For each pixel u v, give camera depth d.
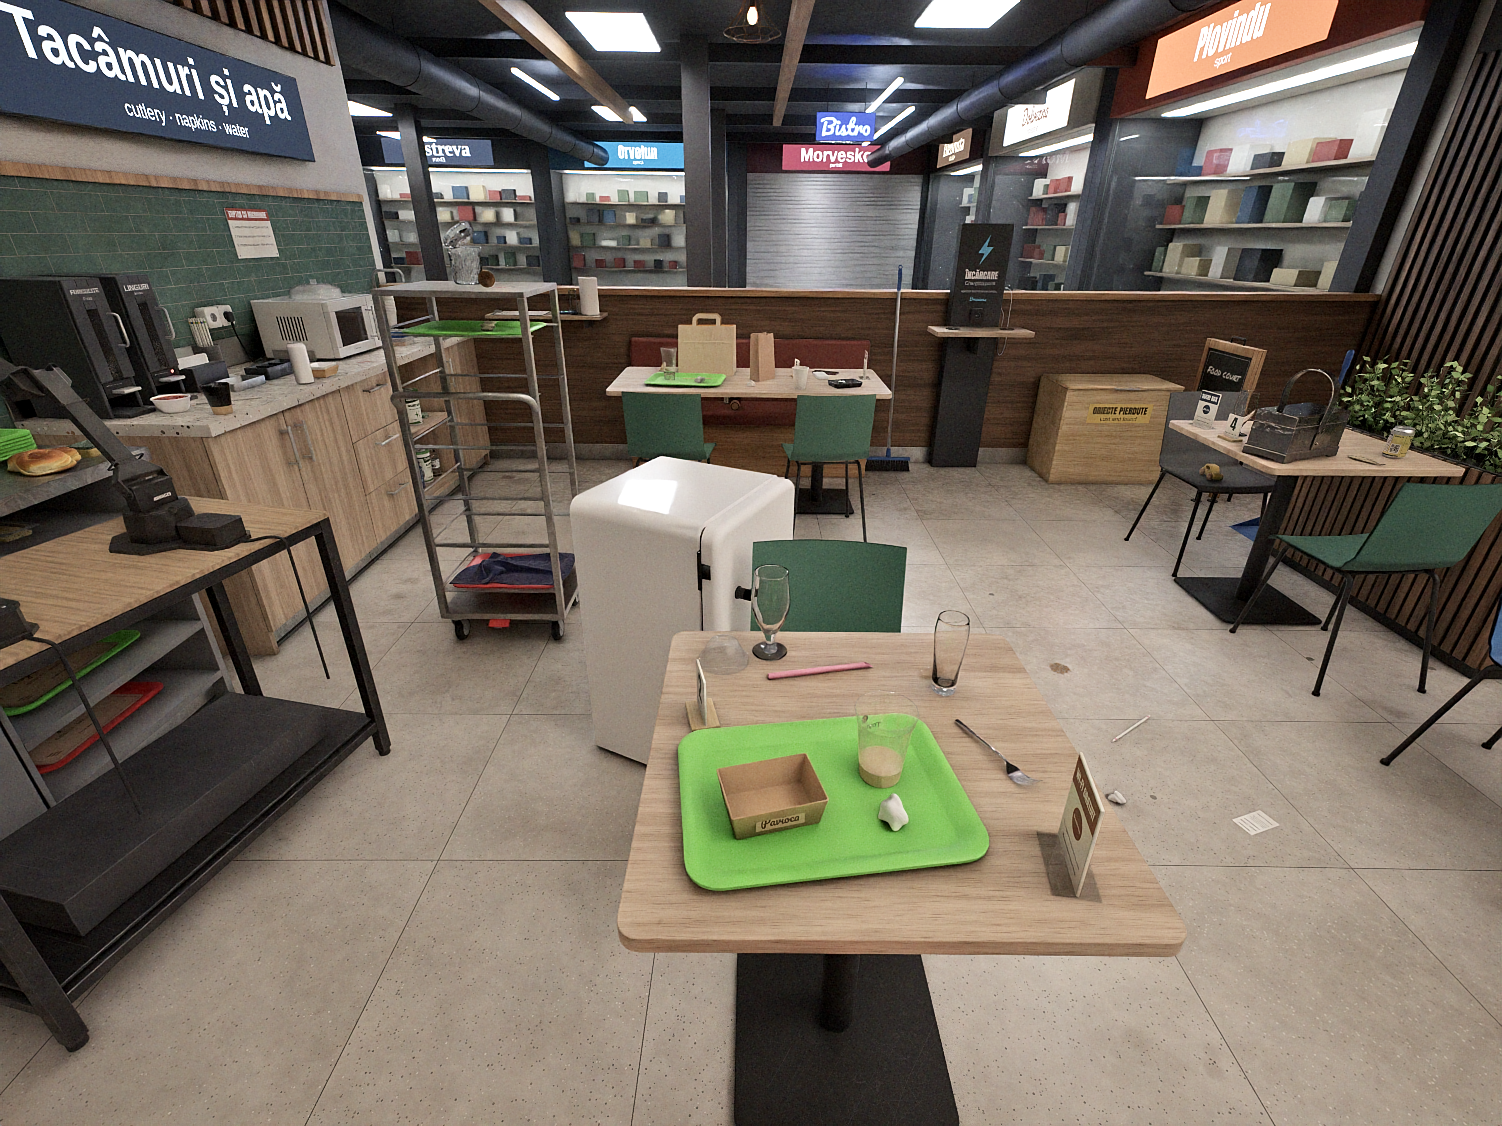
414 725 2.302
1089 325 4.587
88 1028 1.441
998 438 4.916
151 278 2.788
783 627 1.798
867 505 4.186
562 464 4.842
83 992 1.398
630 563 1.830
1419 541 2.294
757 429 4.508
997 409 4.826
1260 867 1.829
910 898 0.880
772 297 4.506
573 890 1.737
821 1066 1.367
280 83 3.471
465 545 2.592
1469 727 2.362
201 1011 1.470
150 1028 1.440
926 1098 1.320
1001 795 1.042
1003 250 4.279
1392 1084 1.373
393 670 2.584
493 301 4.515
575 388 4.758
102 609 1.367
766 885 0.878
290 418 2.710
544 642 2.768
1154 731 2.317
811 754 1.112
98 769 1.935
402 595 3.106
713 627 1.784
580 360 4.677
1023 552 3.596
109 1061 1.385
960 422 4.743
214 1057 1.391
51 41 2.359
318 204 3.841
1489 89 3.868
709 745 1.120
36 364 2.247
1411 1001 1.520
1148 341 4.632
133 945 1.481
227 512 1.827
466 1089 1.340
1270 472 2.528
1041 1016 1.475
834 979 1.356
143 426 2.283
